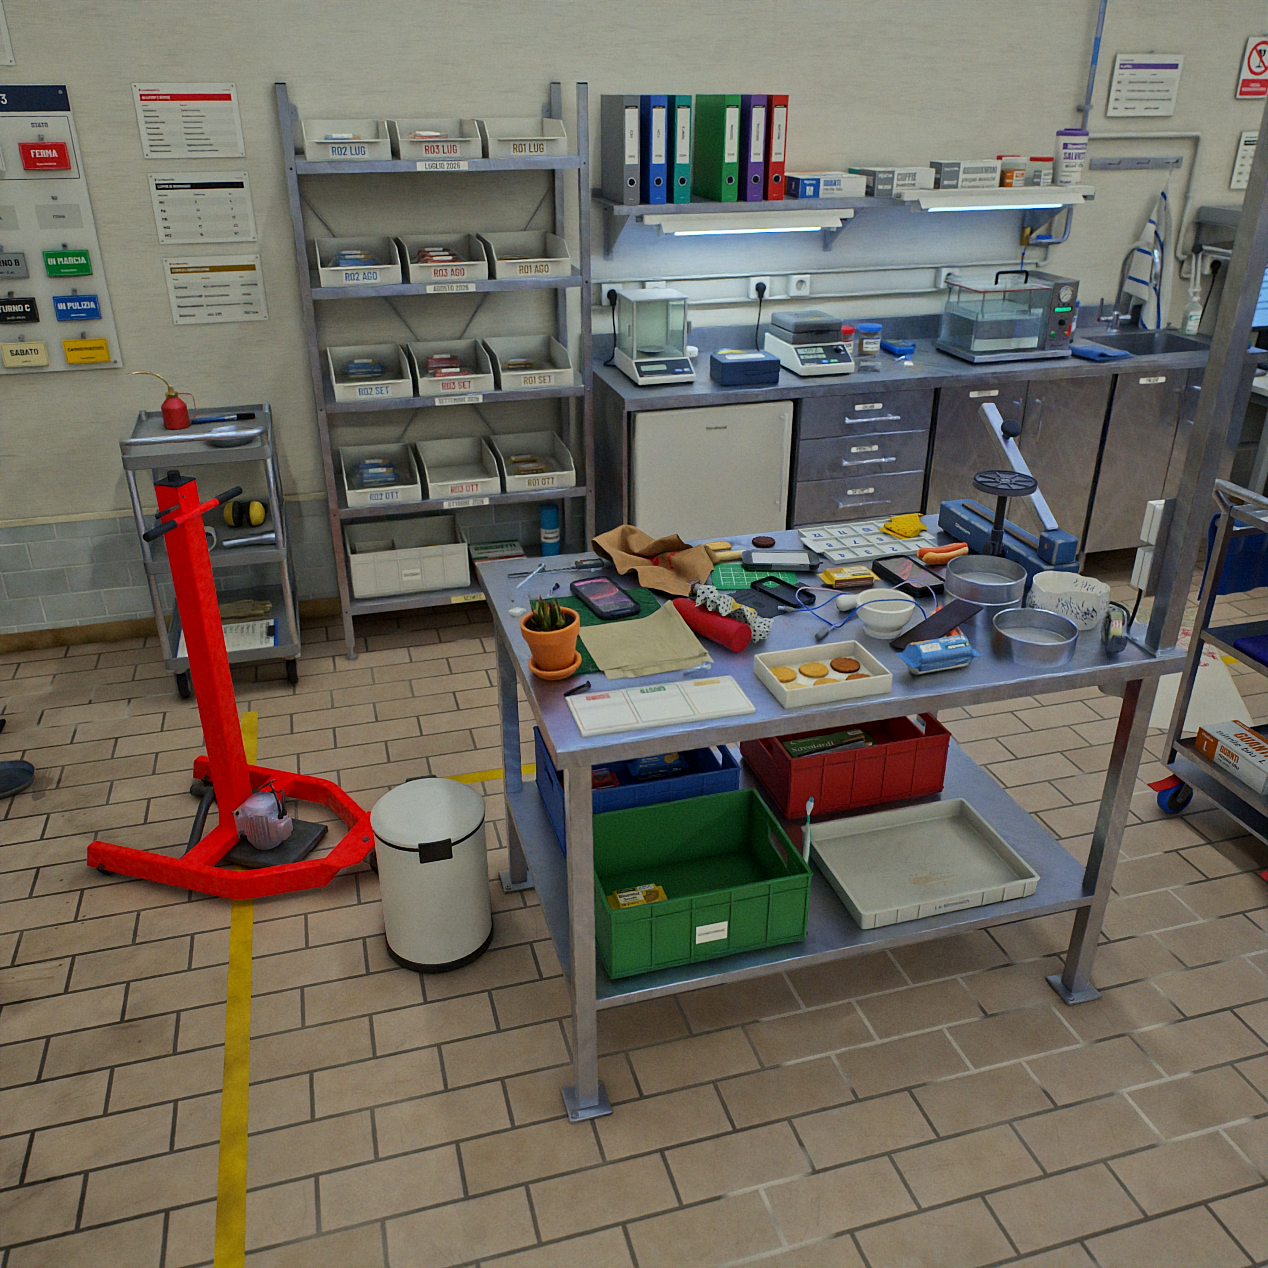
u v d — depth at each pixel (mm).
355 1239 1943
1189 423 4237
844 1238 1944
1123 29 4118
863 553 2510
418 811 2421
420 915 2452
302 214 3620
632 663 2026
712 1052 2317
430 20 3488
